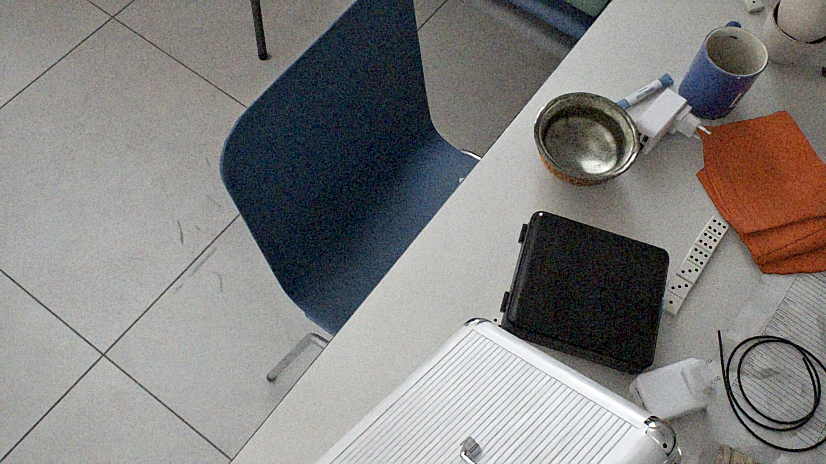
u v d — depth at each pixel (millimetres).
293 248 1102
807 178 944
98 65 1896
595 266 834
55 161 1768
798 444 810
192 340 1592
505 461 528
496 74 1942
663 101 942
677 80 1023
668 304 867
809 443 811
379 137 1167
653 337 806
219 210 1730
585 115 948
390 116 1167
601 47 1043
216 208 1732
